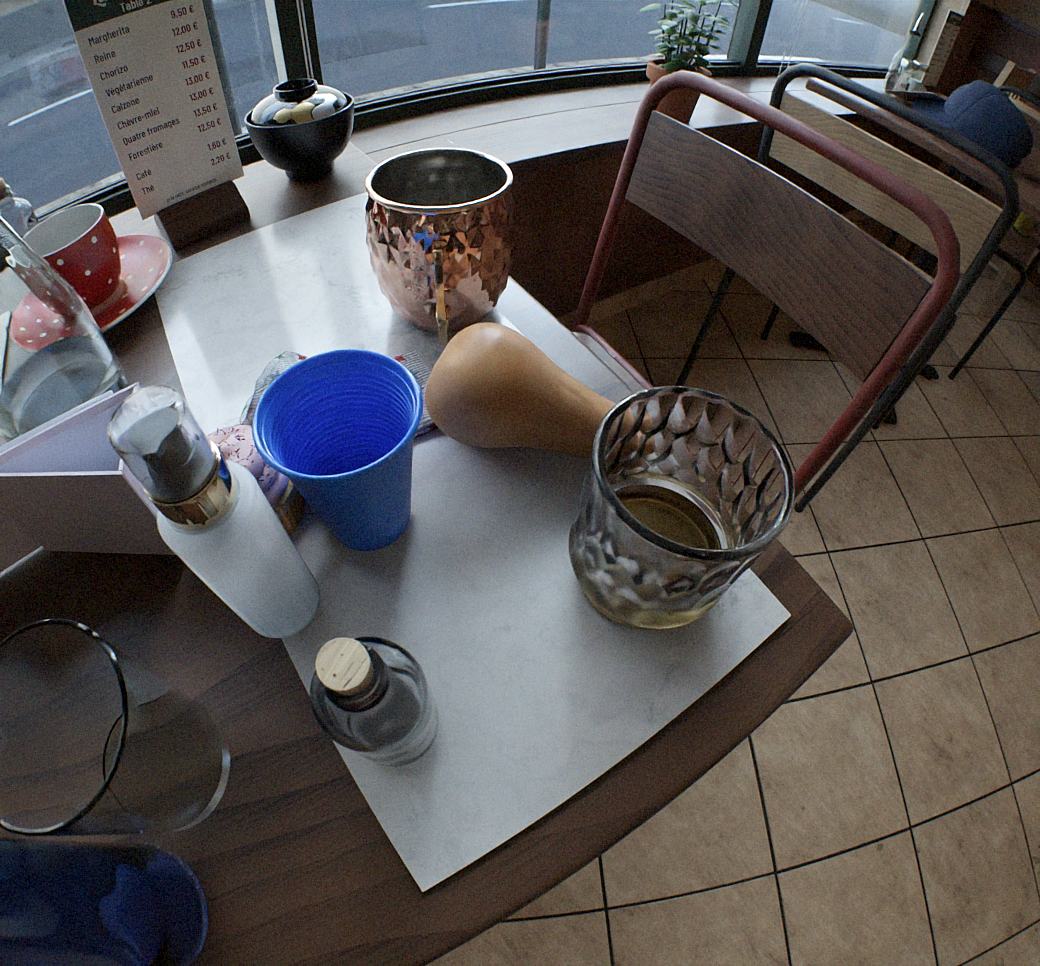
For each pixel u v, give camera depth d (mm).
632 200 670
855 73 1475
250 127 439
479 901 187
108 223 349
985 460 1295
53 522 238
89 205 352
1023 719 874
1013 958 593
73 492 217
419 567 271
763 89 1179
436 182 351
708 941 693
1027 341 1669
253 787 208
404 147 814
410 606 259
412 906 185
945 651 978
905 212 676
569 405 277
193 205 439
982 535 1149
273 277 405
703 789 845
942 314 725
